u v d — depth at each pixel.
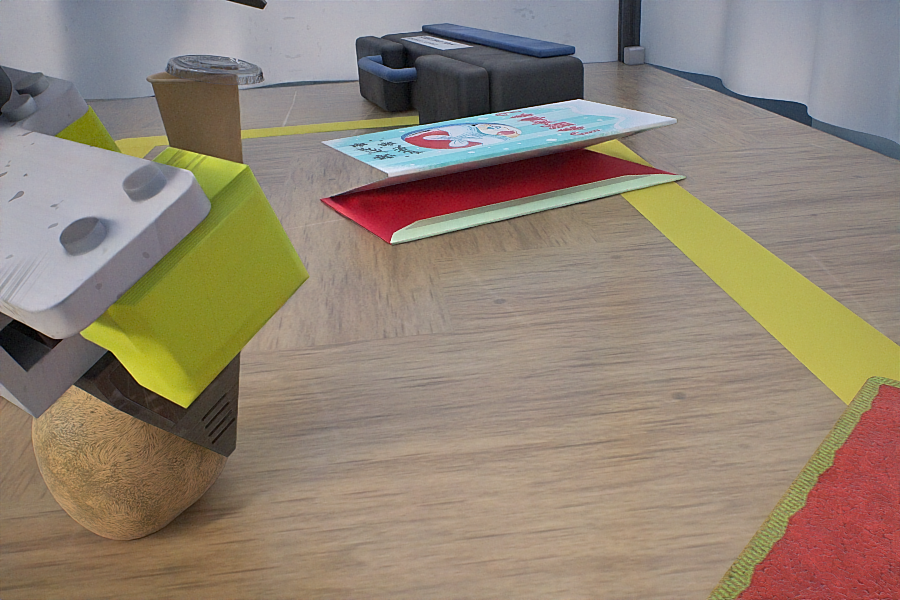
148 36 0.911
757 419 0.247
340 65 0.946
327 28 0.934
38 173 0.128
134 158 0.122
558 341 0.303
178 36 0.922
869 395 0.252
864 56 0.556
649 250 0.384
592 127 0.477
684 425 0.247
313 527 0.213
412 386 0.279
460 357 0.296
